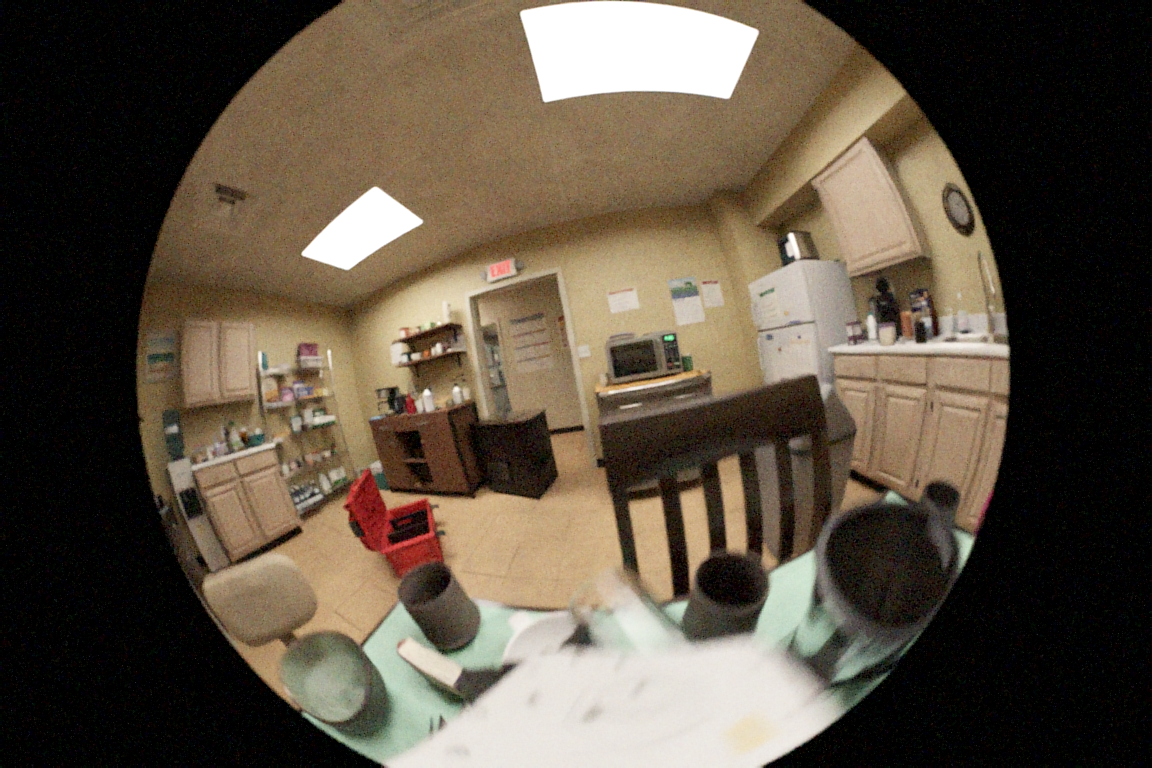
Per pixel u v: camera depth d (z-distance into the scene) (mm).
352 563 830
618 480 304
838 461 529
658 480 317
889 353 497
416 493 1943
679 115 828
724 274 1873
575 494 1712
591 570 924
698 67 450
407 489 2036
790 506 258
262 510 613
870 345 647
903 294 487
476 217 1662
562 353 3426
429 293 2222
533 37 336
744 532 871
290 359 1487
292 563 147
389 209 1191
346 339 2351
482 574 938
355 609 498
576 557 1033
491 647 153
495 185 1346
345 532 1138
